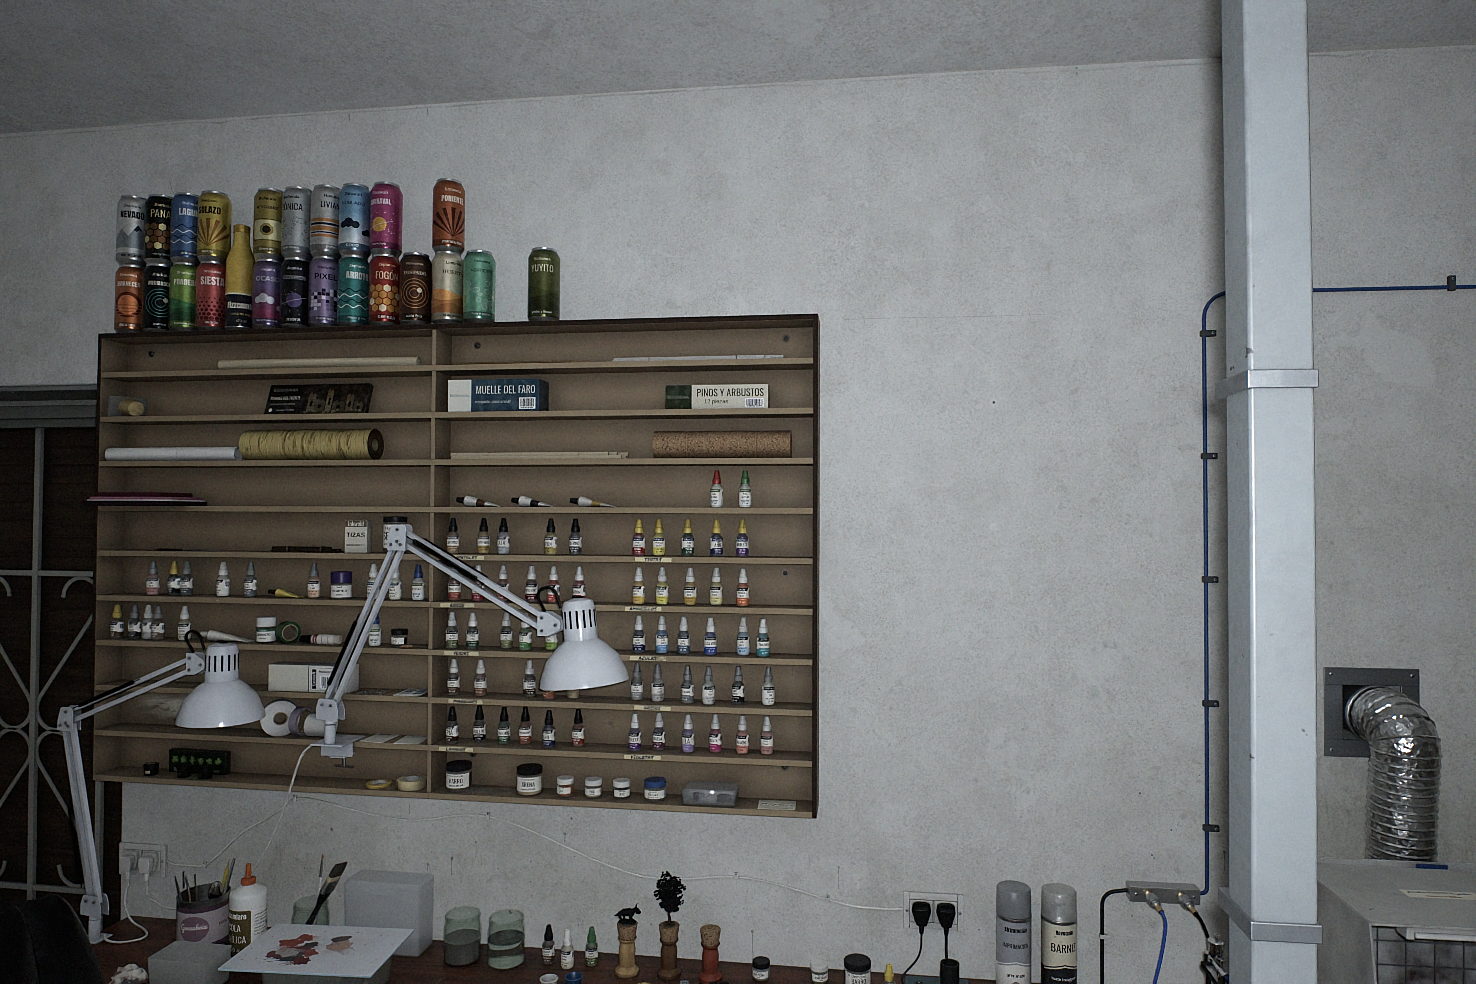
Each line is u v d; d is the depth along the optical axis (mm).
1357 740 1719
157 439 2077
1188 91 1793
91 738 1999
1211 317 1777
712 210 1918
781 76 1886
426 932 1966
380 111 2026
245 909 1813
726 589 1890
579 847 1924
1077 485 1804
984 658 1820
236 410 2052
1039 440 1816
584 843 1923
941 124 1858
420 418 1922
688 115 1930
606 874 1915
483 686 1908
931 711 1832
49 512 2379
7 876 2371
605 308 1945
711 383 1904
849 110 1884
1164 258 1792
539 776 1885
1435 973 1515
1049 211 1824
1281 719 572
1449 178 1724
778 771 1866
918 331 1854
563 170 1965
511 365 1887
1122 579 1788
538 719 1938
